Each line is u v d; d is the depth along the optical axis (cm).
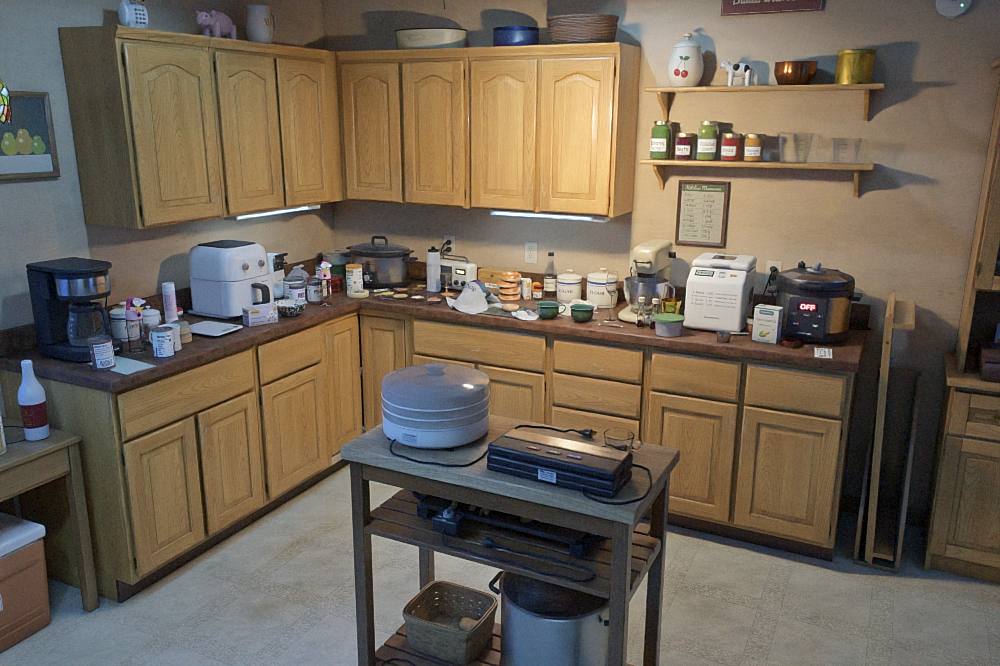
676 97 383.0
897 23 337.9
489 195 401.6
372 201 435.2
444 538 238.7
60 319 314.9
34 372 304.6
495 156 395.1
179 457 321.0
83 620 306.0
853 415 380.7
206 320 371.7
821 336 334.2
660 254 366.0
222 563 343.4
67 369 300.5
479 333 387.6
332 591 323.5
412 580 331.1
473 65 389.3
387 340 415.9
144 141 323.6
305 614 308.8
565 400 375.3
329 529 371.1
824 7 348.0
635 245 408.1
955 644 295.7
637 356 354.6
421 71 402.2
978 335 349.0
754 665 282.4
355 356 421.8
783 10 353.4
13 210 314.1
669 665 281.8
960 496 327.9
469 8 418.5
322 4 456.5
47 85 320.5
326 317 390.2
